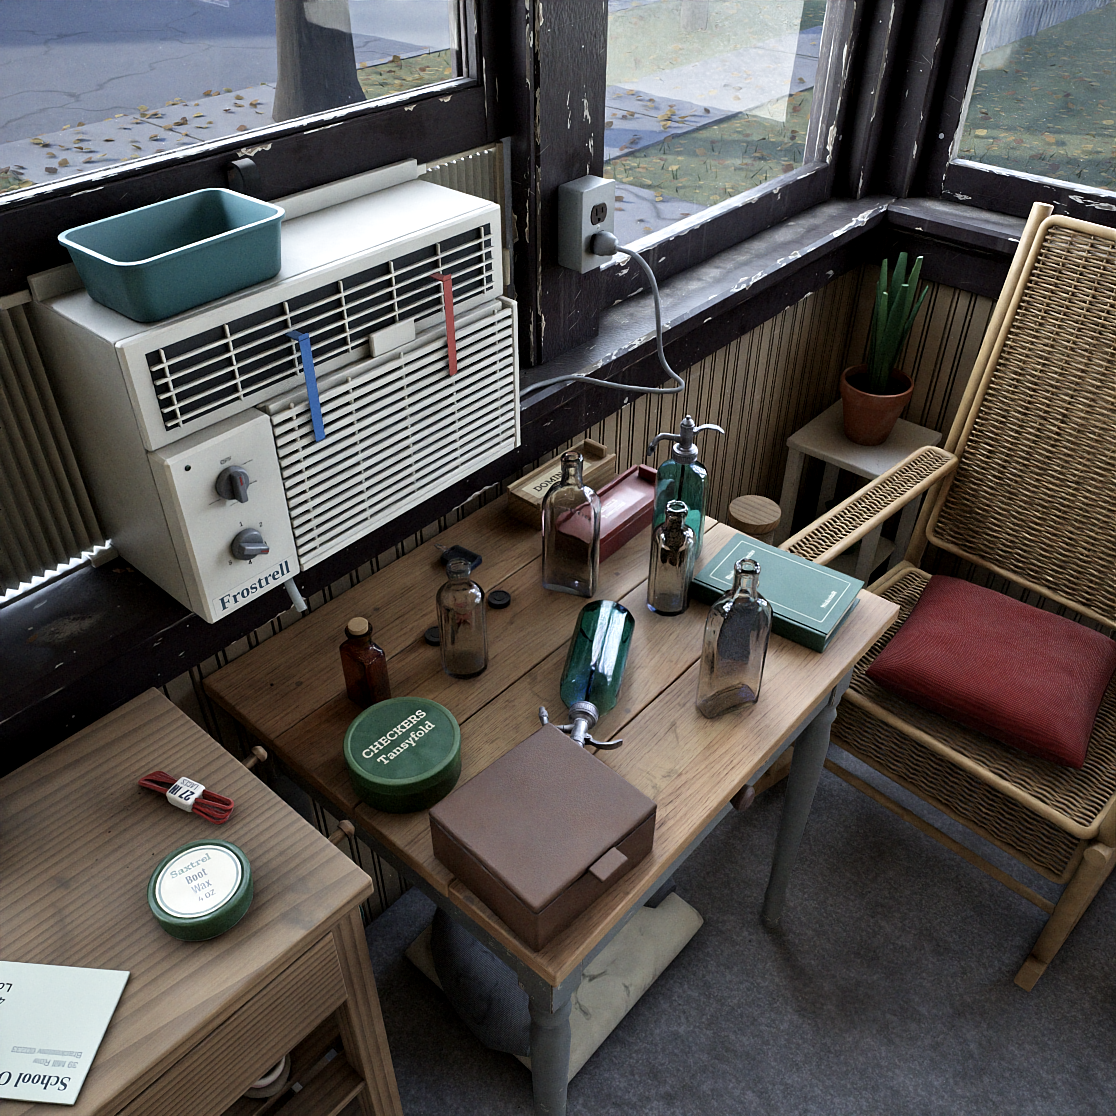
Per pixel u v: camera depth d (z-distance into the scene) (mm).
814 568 1347
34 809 950
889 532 2482
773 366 2085
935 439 2199
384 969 1715
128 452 953
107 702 1114
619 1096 1550
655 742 1147
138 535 1047
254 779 978
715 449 2042
